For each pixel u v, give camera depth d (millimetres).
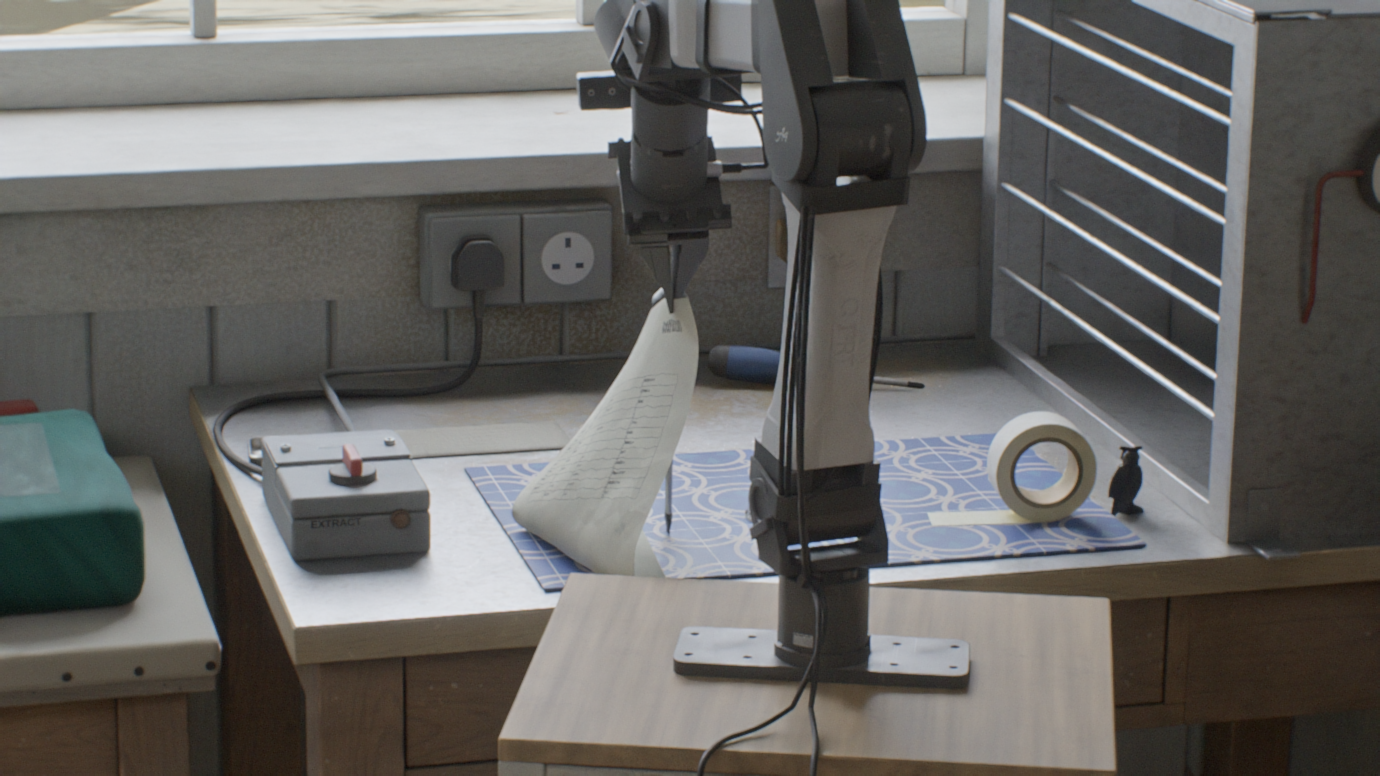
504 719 2583
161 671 2630
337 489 2645
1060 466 2902
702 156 2506
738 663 2302
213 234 3092
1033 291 3115
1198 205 2737
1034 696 2277
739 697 2268
